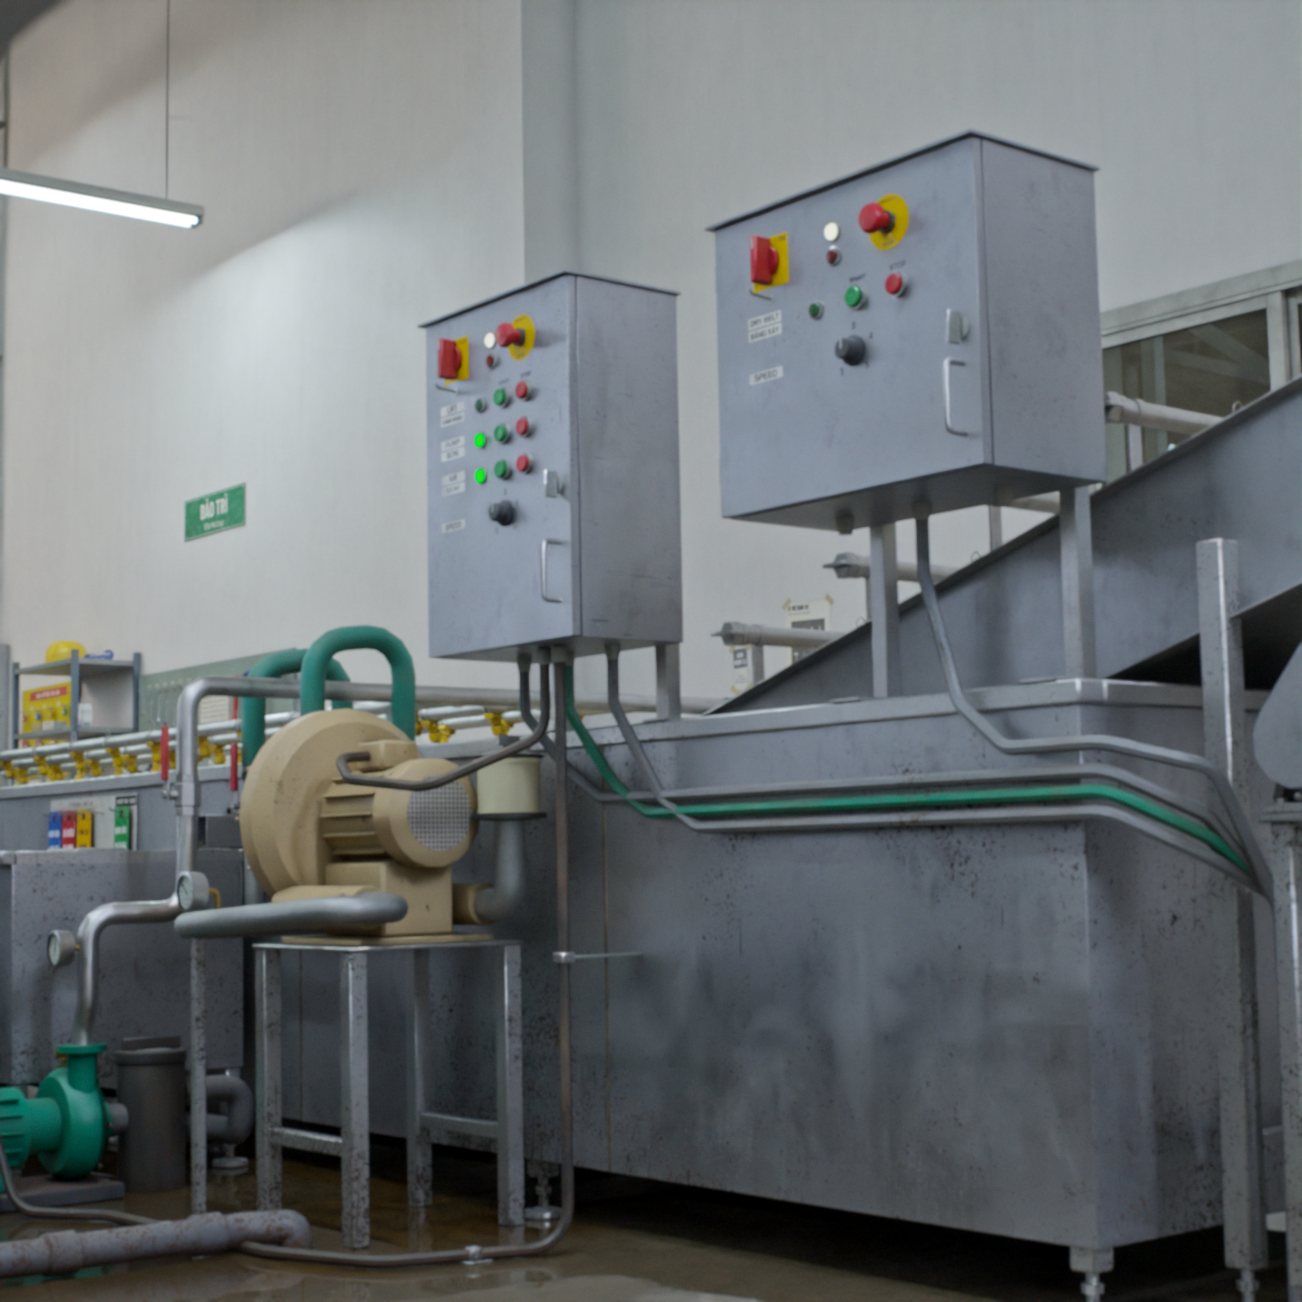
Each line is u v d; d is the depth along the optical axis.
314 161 9.512
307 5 9.632
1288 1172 2.551
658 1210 3.636
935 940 2.886
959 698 2.826
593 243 7.845
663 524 3.336
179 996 4.218
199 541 10.218
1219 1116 2.823
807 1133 3.064
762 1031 3.149
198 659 10.170
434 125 8.740
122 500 10.917
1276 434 2.724
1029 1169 2.738
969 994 2.833
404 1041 3.910
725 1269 3.094
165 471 10.542
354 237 9.204
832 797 3.056
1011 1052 2.771
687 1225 3.479
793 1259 3.162
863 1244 3.273
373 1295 2.950
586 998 3.487
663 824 3.352
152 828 4.761
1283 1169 2.902
